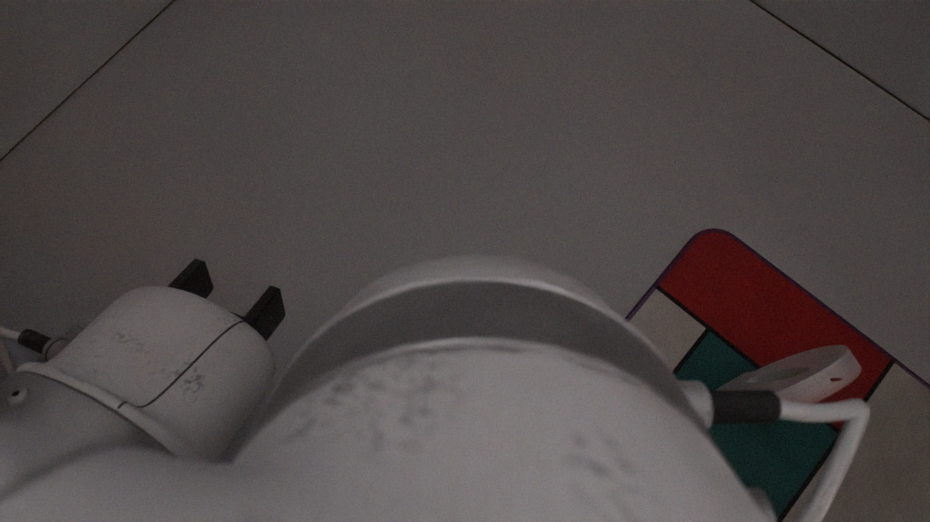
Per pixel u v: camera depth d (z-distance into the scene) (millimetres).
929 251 489
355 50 560
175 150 543
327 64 558
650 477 51
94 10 524
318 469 51
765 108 527
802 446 454
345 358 74
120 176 539
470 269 127
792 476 449
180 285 242
